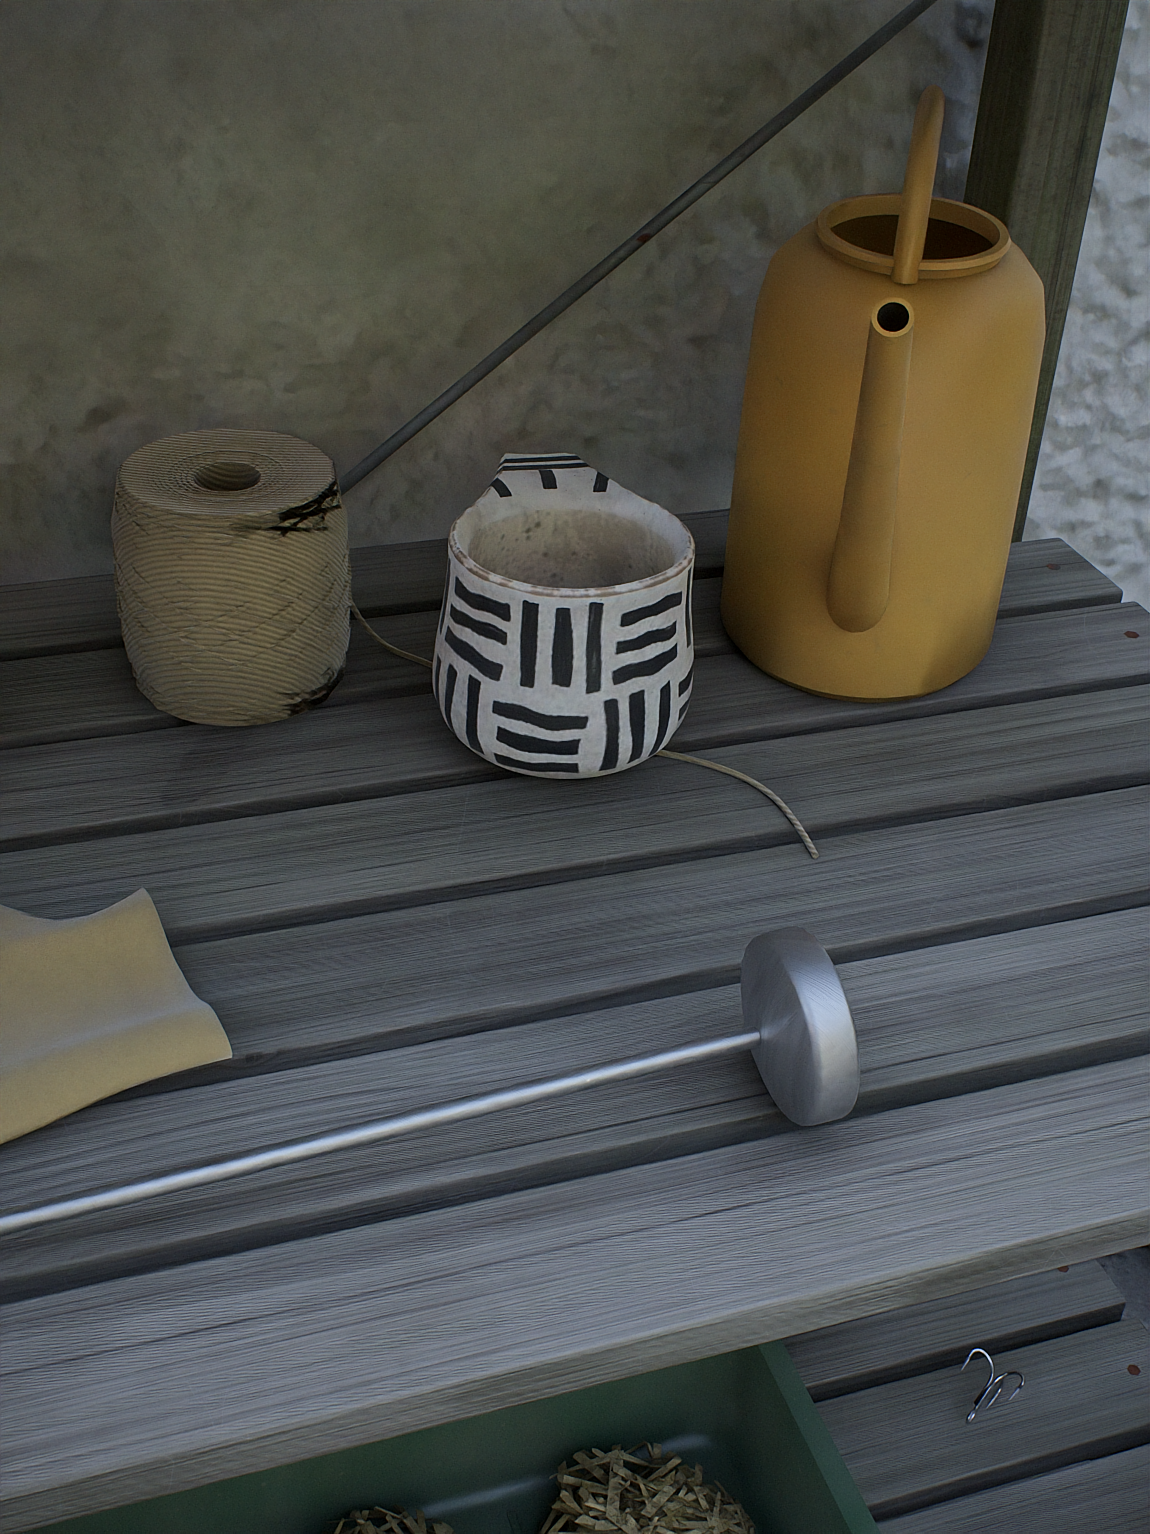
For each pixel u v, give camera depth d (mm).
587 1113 504
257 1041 522
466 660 613
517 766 623
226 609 627
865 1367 827
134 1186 448
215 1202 471
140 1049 500
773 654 697
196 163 713
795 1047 477
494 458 827
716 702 691
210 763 639
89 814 610
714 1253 465
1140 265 884
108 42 679
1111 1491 779
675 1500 725
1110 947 578
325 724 664
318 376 778
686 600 619
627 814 626
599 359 817
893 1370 832
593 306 802
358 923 569
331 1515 735
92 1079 491
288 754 647
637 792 638
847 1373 824
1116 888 604
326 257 751
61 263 717
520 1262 459
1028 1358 836
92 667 690
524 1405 745
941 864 611
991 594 698
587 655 598
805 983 475
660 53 750
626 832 617
